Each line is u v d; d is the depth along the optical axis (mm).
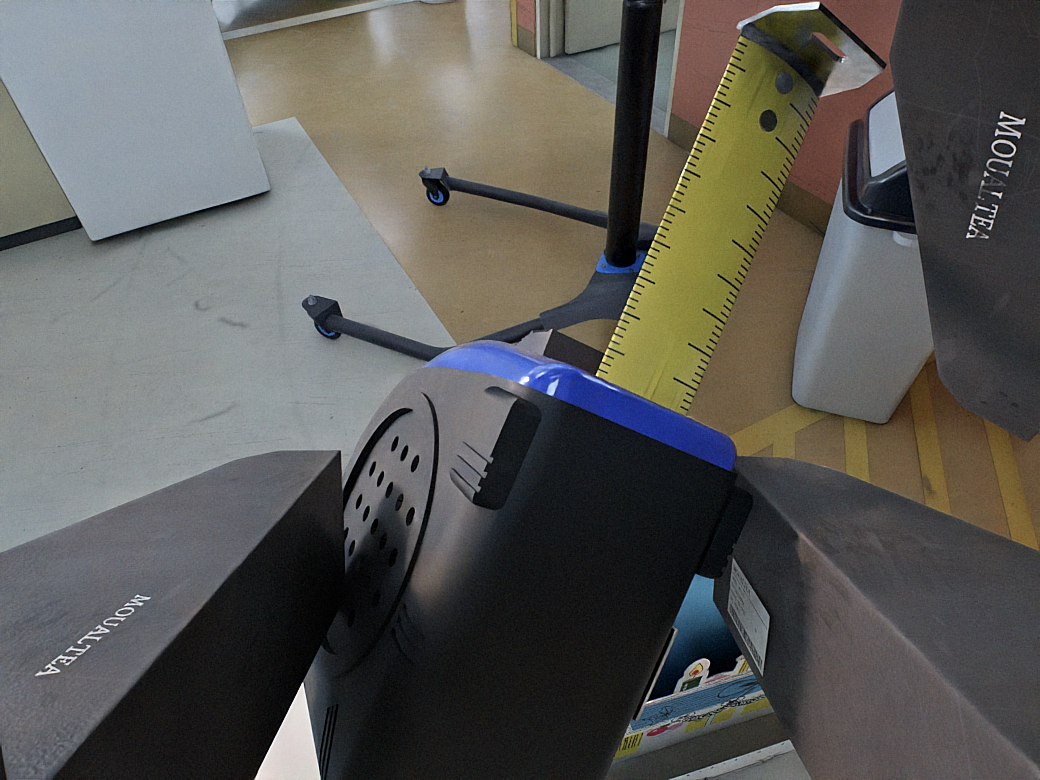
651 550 87
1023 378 90
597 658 86
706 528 90
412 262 1882
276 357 1625
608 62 2868
